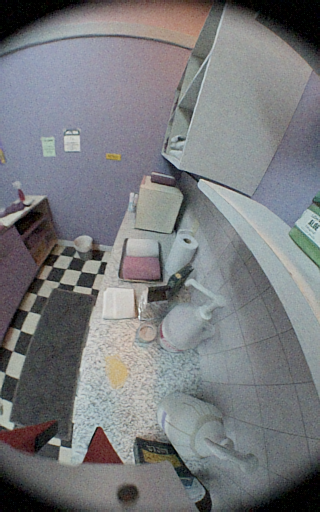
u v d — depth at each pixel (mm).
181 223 1024
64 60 337
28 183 1114
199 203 718
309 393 93
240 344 297
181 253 645
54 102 588
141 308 512
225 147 244
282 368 162
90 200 1397
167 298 453
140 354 454
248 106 161
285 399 125
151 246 809
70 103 633
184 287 734
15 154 831
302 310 56
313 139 122
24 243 1194
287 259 84
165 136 914
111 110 742
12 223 856
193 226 761
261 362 215
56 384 741
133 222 1092
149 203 862
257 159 251
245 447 129
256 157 248
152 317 549
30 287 1282
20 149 812
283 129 177
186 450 135
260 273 286
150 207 885
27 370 719
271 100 136
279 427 102
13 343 819
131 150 1030
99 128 849
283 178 220
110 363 405
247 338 280
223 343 366
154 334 451
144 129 890
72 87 531
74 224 1629
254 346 251
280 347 185
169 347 426
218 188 221
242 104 161
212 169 290
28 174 1037
